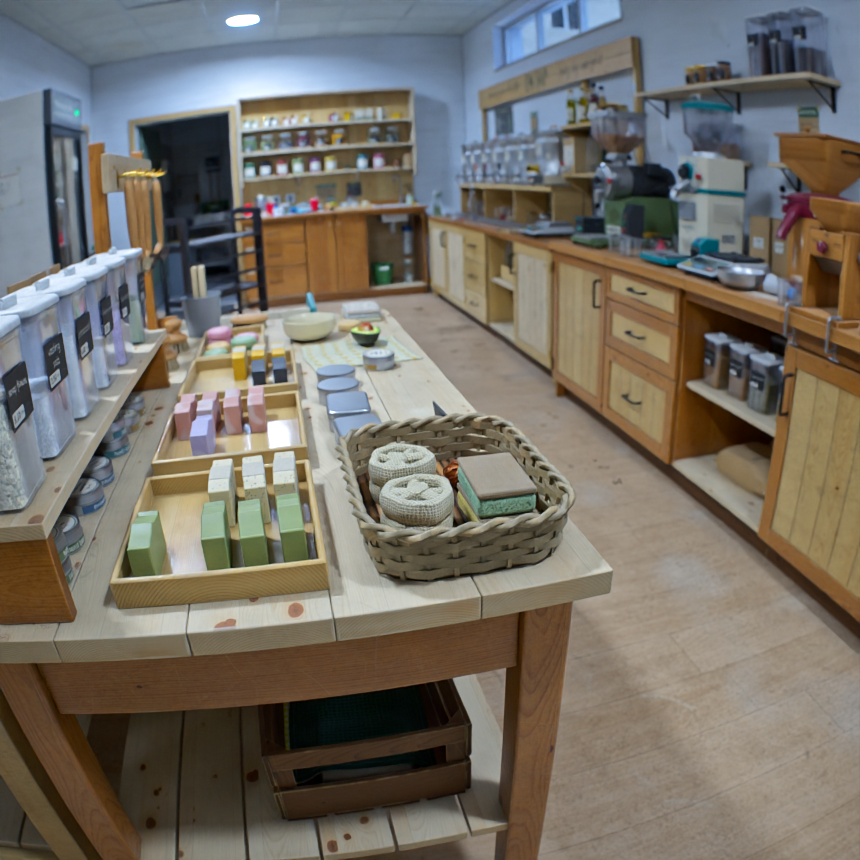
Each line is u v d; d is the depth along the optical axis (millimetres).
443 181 6961
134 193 1379
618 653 1678
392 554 682
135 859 767
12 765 713
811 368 1655
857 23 1726
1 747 699
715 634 1700
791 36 2109
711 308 2338
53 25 3891
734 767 1237
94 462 947
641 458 2849
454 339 4938
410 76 6489
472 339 4920
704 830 1088
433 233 6251
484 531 674
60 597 607
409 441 966
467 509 796
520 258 4080
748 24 2347
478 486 749
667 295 2394
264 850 833
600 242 3060
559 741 1398
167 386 1398
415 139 6536
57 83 4678
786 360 1762
